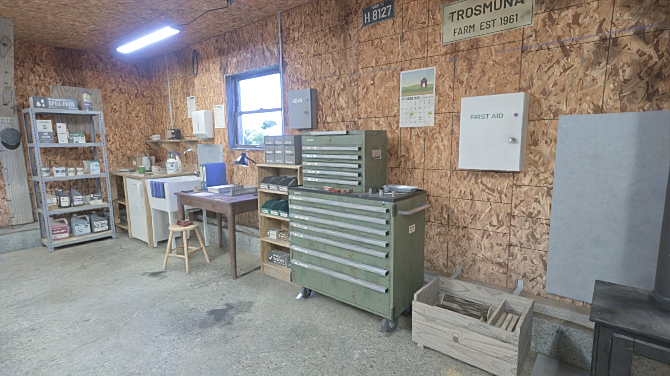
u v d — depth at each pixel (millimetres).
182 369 1994
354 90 2885
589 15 1857
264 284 3125
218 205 3270
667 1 1672
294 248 2684
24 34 3981
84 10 3252
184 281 3224
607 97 1848
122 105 5074
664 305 1322
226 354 2123
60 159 4569
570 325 1988
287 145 3113
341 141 2481
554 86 1991
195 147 4653
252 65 3701
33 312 2704
